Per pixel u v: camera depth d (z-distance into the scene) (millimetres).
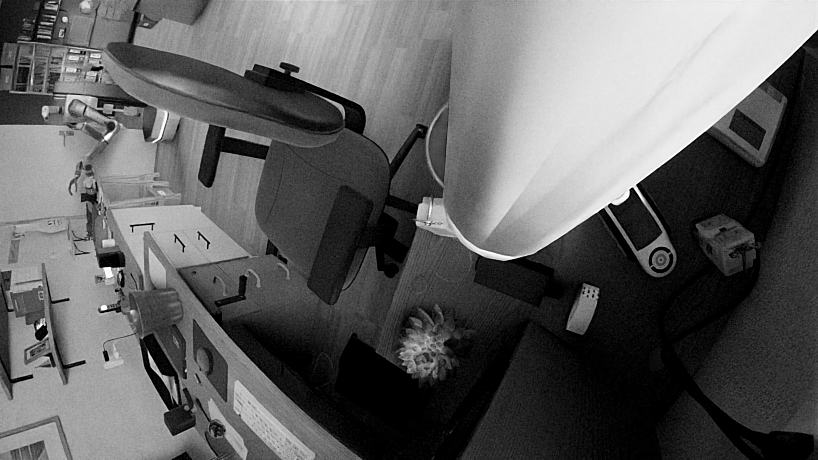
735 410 186
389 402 1274
